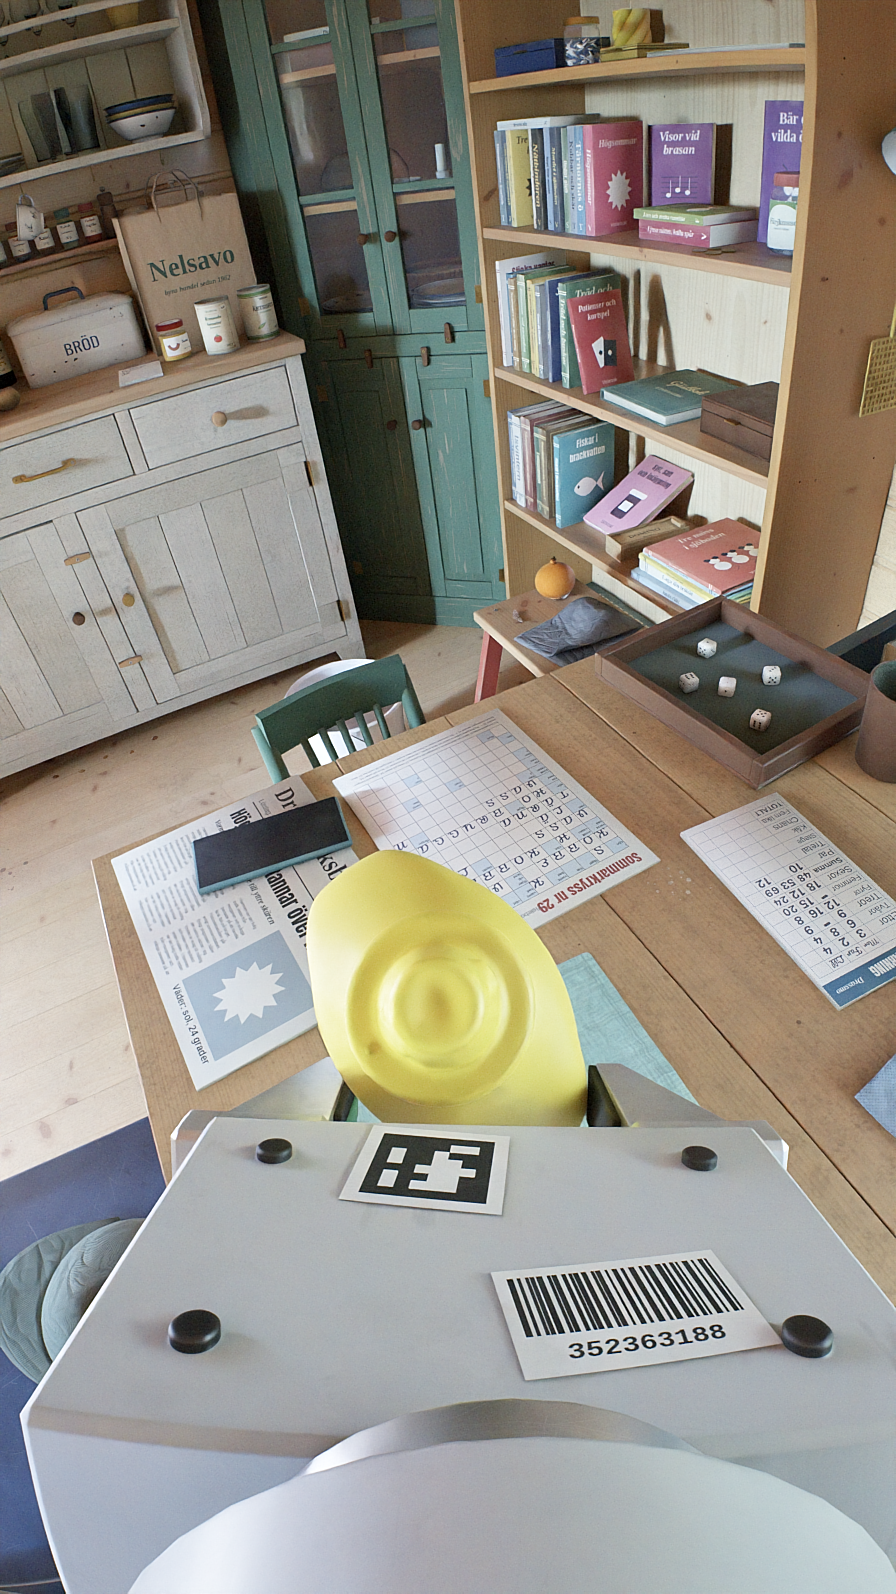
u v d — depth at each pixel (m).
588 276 1.511
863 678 0.776
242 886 0.705
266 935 0.662
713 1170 0.127
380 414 2.000
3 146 1.538
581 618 1.490
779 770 0.722
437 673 2.220
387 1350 0.085
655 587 1.563
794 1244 0.106
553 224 1.417
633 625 1.457
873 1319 0.089
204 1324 0.086
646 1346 0.086
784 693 0.810
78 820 1.938
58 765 2.114
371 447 2.072
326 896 0.207
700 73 1.173
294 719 1.177
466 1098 0.158
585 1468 0.051
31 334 1.643
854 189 0.906
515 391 1.810
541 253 1.632
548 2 1.323
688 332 1.531
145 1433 0.072
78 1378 0.077
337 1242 0.106
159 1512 0.072
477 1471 0.051
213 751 2.077
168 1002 0.623
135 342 1.760
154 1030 0.610
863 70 0.805
